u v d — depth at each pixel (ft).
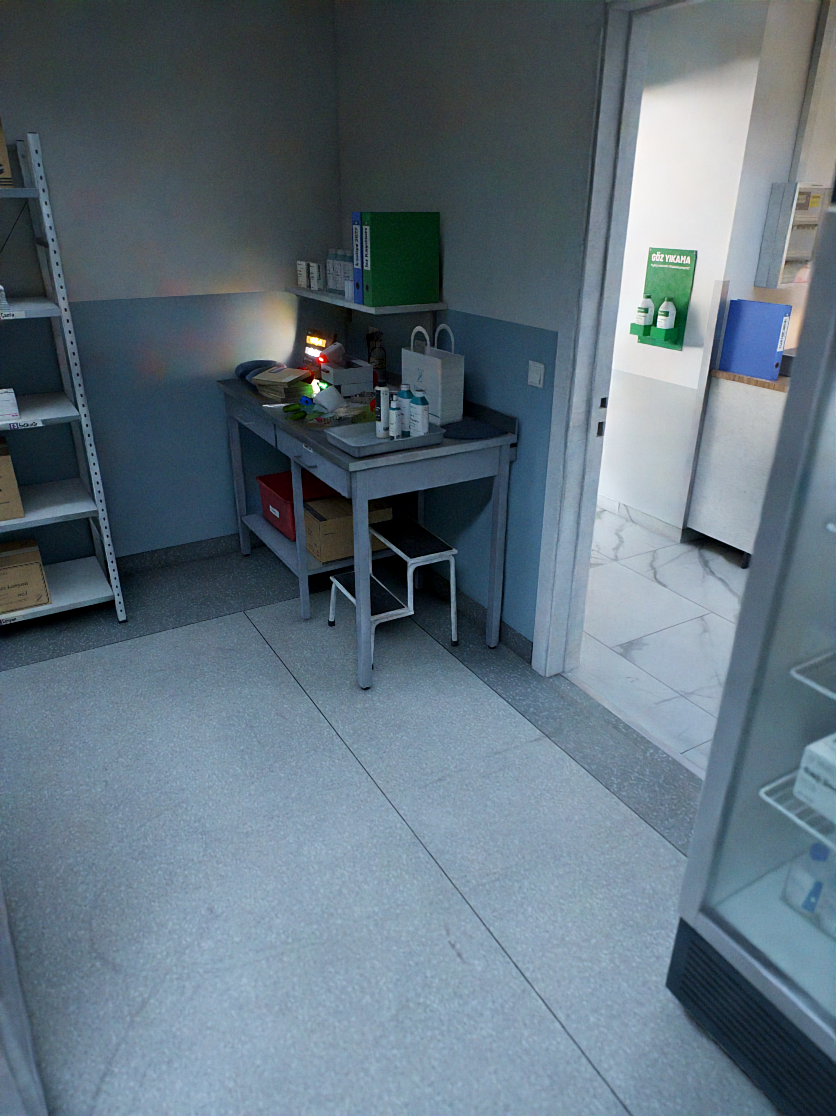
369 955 5.962
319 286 10.876
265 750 8.181
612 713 8.783
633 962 5.911
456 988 5.714
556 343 8.000
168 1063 5.214
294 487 9.831
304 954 5.969
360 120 10.498
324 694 9.110
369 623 8.822
